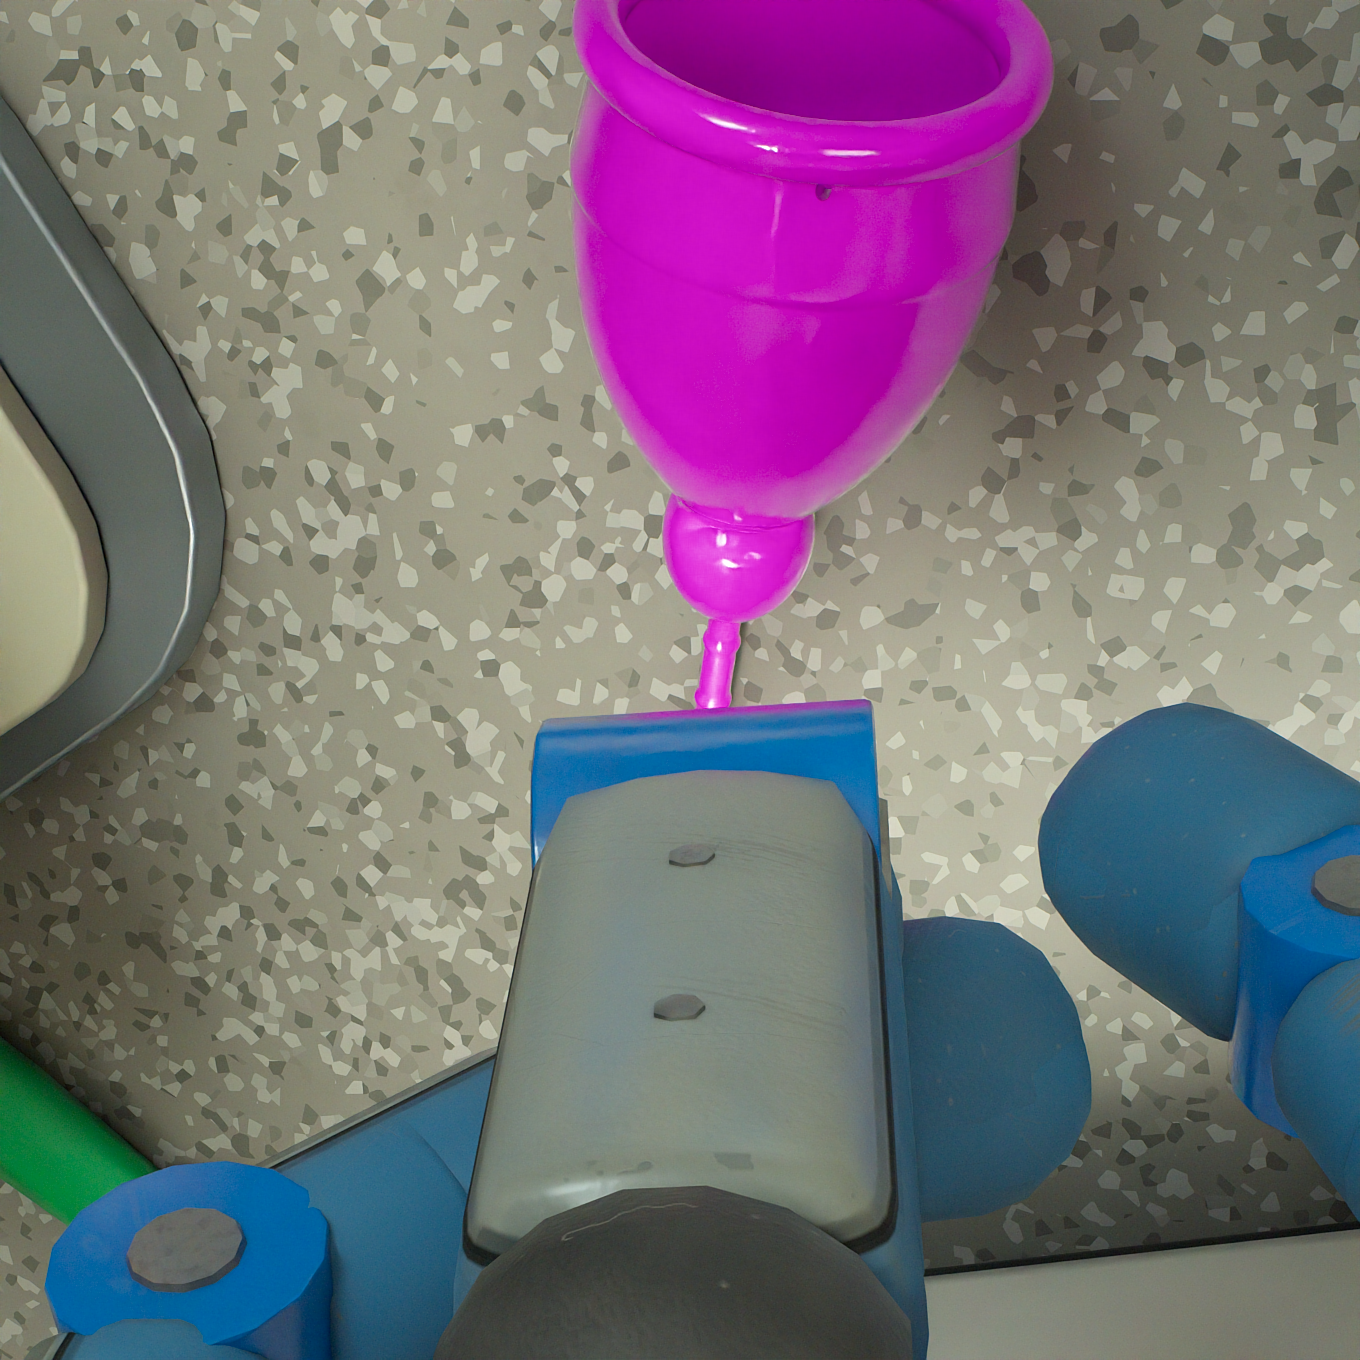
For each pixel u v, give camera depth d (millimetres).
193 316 306
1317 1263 288
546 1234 98
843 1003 112
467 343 296
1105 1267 302
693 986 112
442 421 301
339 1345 164
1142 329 270
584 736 138
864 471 263
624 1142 102
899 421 256
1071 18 258
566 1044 110
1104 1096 312
